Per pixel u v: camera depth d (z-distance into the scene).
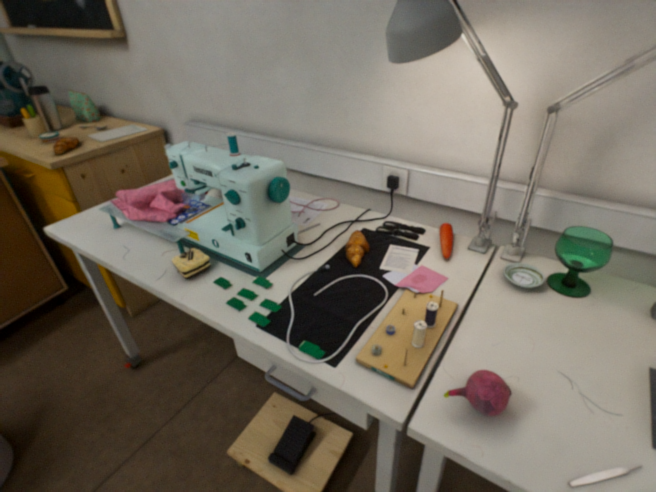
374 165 1.206
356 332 0.823
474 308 0.875
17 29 1.952
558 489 0.555
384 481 0.881
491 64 0.780
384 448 0.805
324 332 0.826
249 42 1.286
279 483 1.169
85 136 1.687
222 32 1.327
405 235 1.128
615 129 0.855
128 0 1.505
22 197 1.880
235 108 1.474
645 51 0.673
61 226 1.255
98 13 1.623
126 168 1.682
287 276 0.996
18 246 1.752
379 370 0.727
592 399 0.674
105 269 1.736
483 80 0.953
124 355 1.725
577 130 0.896
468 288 0.934
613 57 0.797
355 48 1.093
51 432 1.425
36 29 1.853
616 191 0.913
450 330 0.821
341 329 0.832
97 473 1.296
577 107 0.874
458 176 1.076
